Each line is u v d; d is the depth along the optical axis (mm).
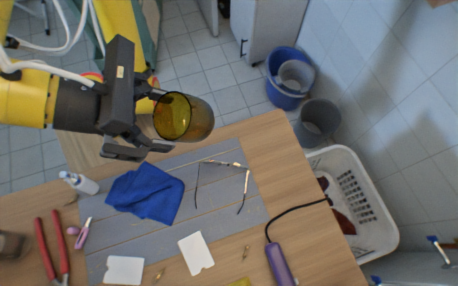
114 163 752
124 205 689
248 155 759
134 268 645
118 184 725
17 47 349
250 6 1464
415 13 937
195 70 1958
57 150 1725
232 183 726
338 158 1507
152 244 668
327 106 1581
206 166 745
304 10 1560
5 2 325
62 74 267
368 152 1429
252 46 1704
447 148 979
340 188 1589
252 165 748
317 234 677
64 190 723
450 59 873
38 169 1676
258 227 684
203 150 763
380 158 1350
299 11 1553
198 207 702
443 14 853
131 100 308
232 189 720
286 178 733
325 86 1635
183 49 2034
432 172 1074
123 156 357
